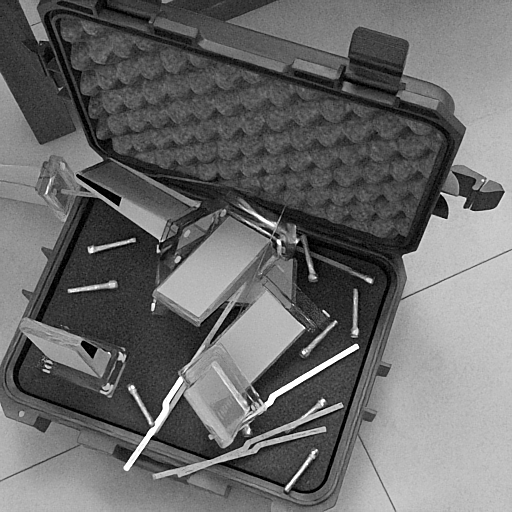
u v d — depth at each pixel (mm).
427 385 1186
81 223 1138
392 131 858
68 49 935
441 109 799
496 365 1194
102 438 1041
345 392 1063
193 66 900
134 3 849
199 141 1045
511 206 1266
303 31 1363
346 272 1105
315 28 1364
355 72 823
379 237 1079
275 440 1038
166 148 1062
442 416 1173
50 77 1027
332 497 1015
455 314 1217
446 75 1335
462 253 1245
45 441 1171
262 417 1056
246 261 1044
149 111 1008
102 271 1117
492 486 1144
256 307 1044
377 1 1378
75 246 1128
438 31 1359
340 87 818
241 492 1146
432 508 1136
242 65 840
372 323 1090
